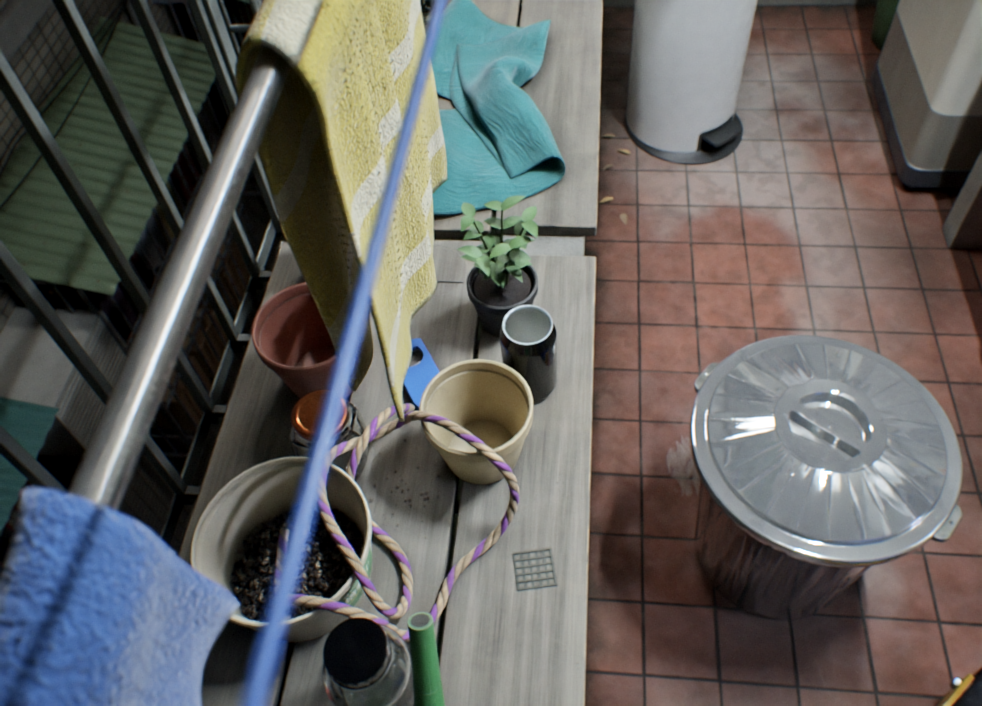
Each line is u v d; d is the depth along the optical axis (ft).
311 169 2.032
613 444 6.865
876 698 5.600
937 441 4.861
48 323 2.442
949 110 7.516
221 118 20.743
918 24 7.978
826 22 10.165
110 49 14.369
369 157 1.956
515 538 3.037
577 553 2.989
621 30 10.319
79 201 2.570
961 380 7.031
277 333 3.409
